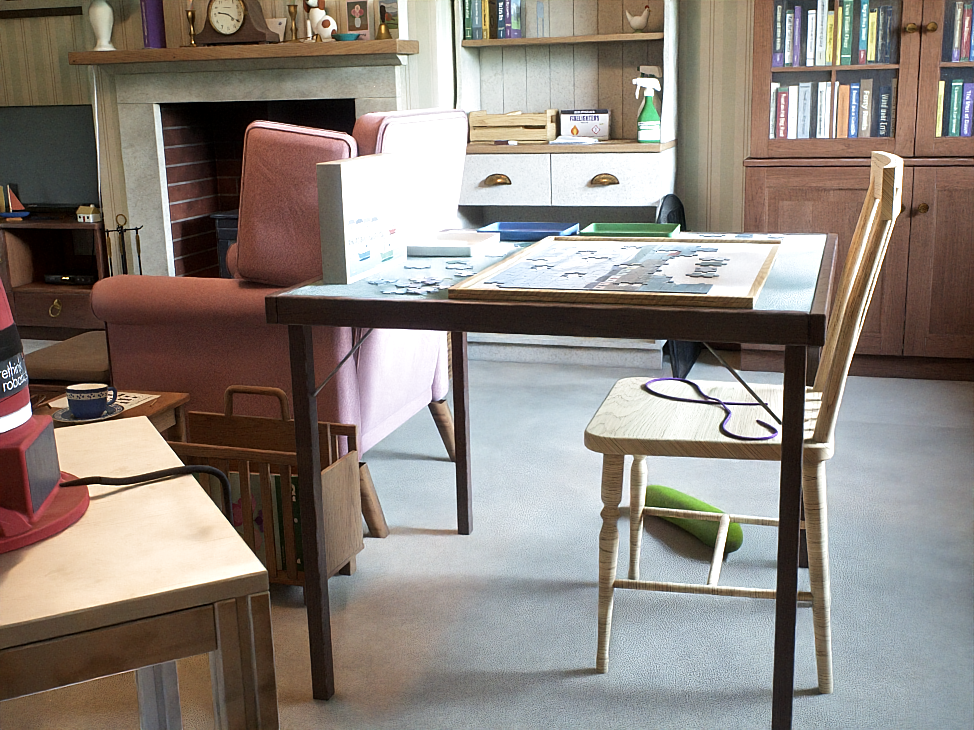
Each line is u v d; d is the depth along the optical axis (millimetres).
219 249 4646
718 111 4314
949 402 3712
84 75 5100
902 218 3868
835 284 3985
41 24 5106
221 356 2678
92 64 4422
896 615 2266
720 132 4330
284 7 4317
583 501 2926
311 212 2530
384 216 2054
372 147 2506
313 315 1811
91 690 2064
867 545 2605
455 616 2313
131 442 1134
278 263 2574
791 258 2068
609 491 1995
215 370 2692
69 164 4946
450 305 1736
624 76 4358
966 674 2037
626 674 2069
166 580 811
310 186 2516
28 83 5197
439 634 2239
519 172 4183
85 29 4594
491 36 4339
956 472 3063
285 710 1980
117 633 785
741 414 2067
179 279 2690
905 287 3916
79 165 4932
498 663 2121
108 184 4727
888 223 1785
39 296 4927
